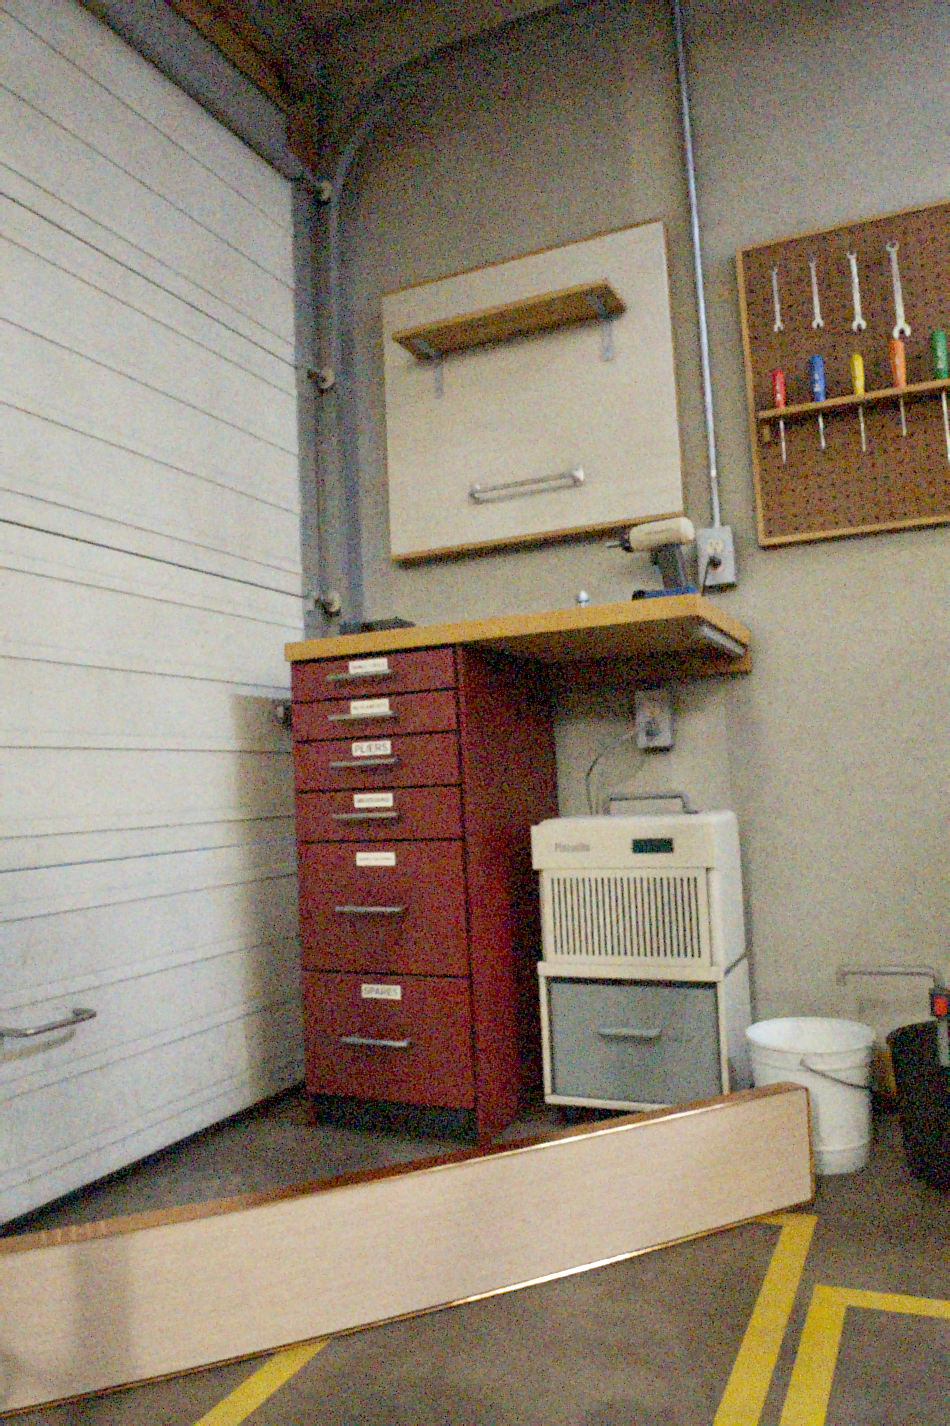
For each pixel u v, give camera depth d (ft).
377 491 7.958
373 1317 3.788
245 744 6.624
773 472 6.590
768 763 6.593
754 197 6.799
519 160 7.573
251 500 6.886
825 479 6.447
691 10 7.047
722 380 6.839
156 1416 3.238
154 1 6.580
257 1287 3.621
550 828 6.085
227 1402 3.310
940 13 6.325
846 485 6.390
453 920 5.777
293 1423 3.186
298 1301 3.677
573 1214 4.175
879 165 6.456
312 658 6.265
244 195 7.026
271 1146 5.843
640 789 6.948
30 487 5.142
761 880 6.575
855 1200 4.693
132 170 5.983
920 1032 5.416
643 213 7.131
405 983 5.888
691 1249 4.302
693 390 6.920
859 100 6.526
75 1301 3.365
